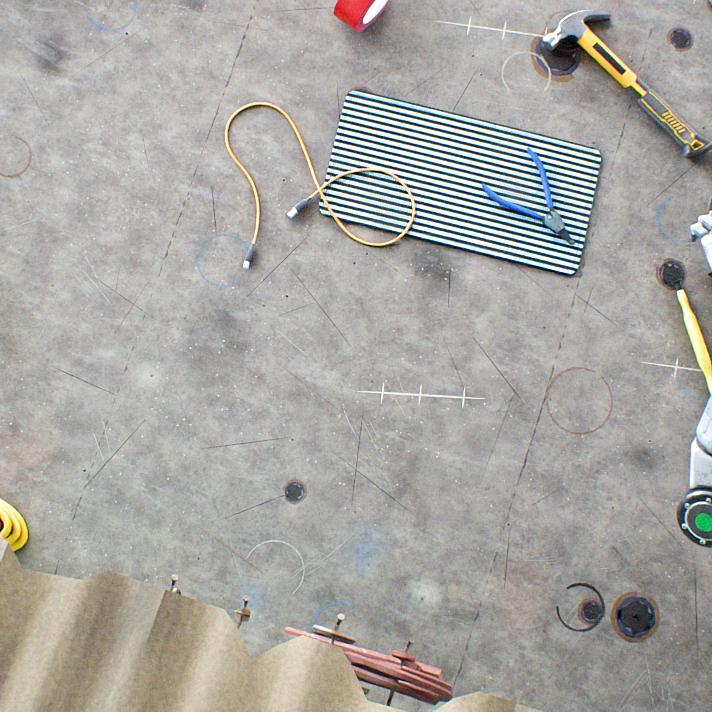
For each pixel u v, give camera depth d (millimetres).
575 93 2831
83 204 2793
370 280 2771
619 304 2765
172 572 2684
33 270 2772
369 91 2829
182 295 2765
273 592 2678
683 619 2671
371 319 2759
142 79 2833
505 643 2664
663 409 2733
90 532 2695
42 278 2770
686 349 2751
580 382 2741
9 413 2729
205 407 2732
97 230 2785
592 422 2729
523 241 2779
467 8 2858
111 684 1539
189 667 1558
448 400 2735
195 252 2778
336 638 1753
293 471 2713
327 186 2795
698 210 2795
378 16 2854
